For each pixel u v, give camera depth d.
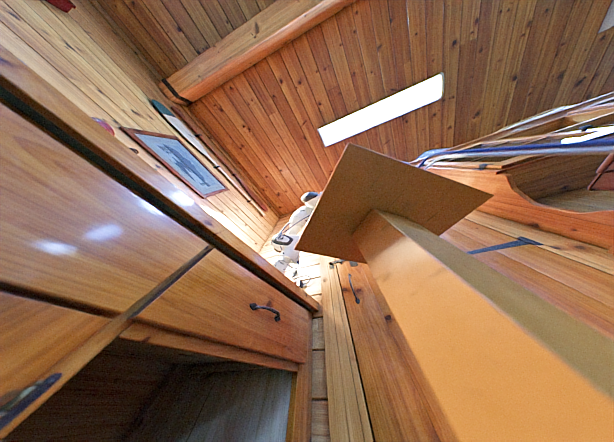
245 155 1.777
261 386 0.428
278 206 2.244
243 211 1.537
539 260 0.514
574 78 1.365
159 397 0.502
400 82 1.375
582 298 0.398
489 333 0.101
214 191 1.258
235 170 1.784
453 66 1.311
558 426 0.070
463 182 0.851
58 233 0.170
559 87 1.405
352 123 1.521
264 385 0.428
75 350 0.158
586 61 1.297
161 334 0.219
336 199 0.303
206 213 0.353
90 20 0.987
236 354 0.299
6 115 0.176
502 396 0.087
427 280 0.153
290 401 0.375
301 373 0.433
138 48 1.232
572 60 1.292
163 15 1.127
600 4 1.109
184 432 0.399
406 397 0.358
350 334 0.521
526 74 1.346
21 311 0.134
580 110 0.945
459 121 1.571
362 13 1.128
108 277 0.187
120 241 0.212
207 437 0.375
